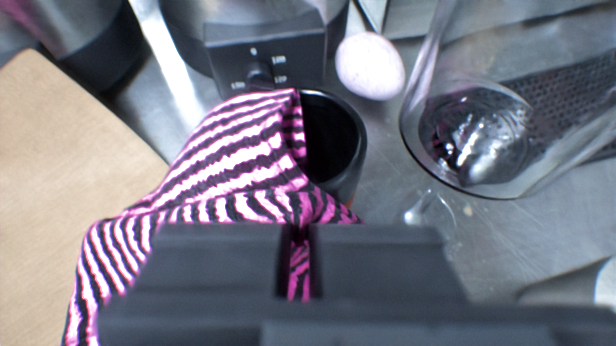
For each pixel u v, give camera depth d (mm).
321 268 65
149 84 346
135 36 345
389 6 335
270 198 150
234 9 255
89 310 203
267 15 262
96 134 274
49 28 258
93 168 275
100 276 209
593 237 252
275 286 61
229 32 260
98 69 306
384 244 63
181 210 182
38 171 265
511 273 237
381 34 367
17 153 256
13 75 236
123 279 203
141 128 313
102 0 292
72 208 262
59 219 257
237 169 167
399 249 63
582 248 247
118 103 332
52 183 268
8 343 208
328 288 54
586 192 273
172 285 54
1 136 248
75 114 263
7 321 216
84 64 293
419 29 370
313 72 297
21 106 246
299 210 142
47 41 262
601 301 155
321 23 266
